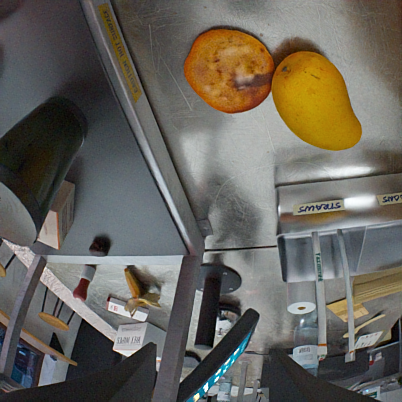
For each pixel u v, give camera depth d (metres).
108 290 0.659
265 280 0.527
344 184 0.333
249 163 0.350
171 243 0.406
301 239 0.421
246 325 0.401
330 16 0.209
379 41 0.209
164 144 0.338
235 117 0.310
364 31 0.208
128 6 0.232
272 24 0.231
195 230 0.421
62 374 2.444
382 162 0.313
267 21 0.229
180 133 0.334
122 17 0.241
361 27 0.205
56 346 2.398
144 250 0.428
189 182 0.385
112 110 0.270
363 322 0.640
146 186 0.336
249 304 0.604
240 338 0.389
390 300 0.550
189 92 0.296
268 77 0.256
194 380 0.343
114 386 0.059
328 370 0.830
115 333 0.912
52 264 0.623
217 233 0.450
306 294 0.464
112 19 0.229
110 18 0.226
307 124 0.237
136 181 0.332
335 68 0.213
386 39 0.203
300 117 0.234
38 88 0.257
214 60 0.252
